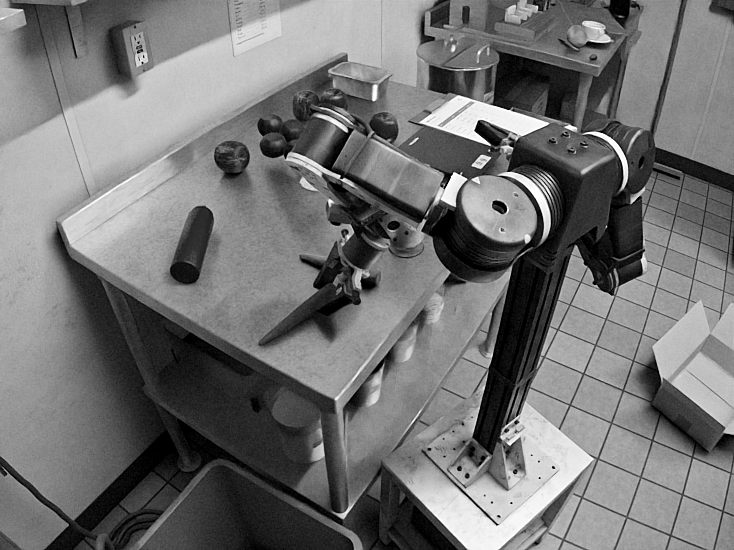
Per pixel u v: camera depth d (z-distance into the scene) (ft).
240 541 4.687
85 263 3.594
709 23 7.981
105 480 4.942
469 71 5.631
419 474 3.851
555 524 4.984
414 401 4.616
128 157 4.001
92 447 4.661
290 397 4.136
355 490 4.014
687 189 9.372
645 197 9.154
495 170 4.212
